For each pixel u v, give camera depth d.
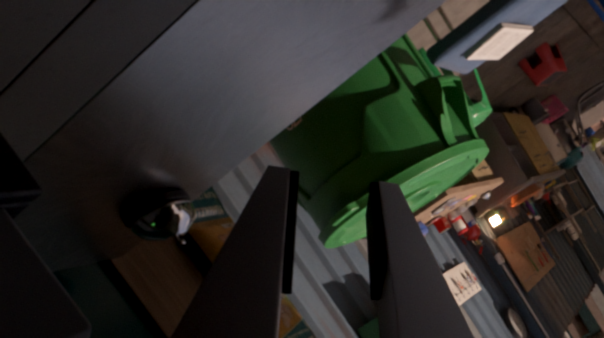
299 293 2.866
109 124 0.580
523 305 5.019
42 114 0.509
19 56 0.434
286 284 0.128
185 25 0.508
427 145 1.978
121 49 0.490
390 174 1.933
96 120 0.562
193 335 0.097
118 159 0.652
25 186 0.382
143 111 0.593
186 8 0.489
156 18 0.480
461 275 4.436
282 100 0.749
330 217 2.017
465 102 2.119
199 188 0.859
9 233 0.370
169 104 0.608
